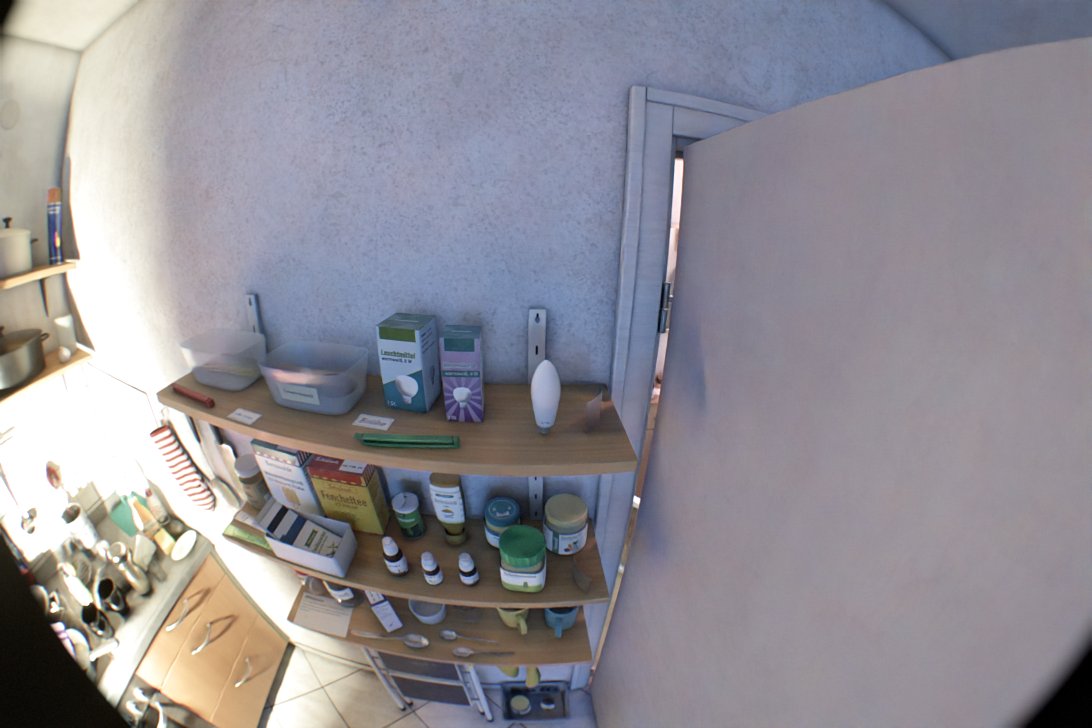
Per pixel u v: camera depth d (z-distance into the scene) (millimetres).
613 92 474
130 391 400
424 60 427
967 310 107
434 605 564
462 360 392
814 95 513
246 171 407
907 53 524
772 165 286
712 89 490
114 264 351
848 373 193
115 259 350
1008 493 58
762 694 151
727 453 337
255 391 363
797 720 96
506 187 481
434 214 473
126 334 385
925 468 116
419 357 399
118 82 256
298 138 416
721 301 382
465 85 444
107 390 374
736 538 286
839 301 209
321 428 333
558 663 461
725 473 334
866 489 155
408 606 545
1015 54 54
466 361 393
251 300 437
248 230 426
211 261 419
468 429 392
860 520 151
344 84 413
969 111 94
